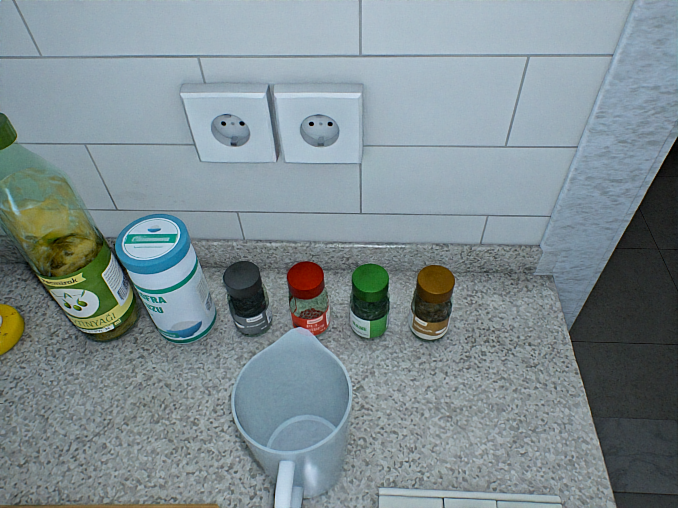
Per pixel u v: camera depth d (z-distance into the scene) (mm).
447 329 627
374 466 524
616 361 1584
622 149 523
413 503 485
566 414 553
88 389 590
